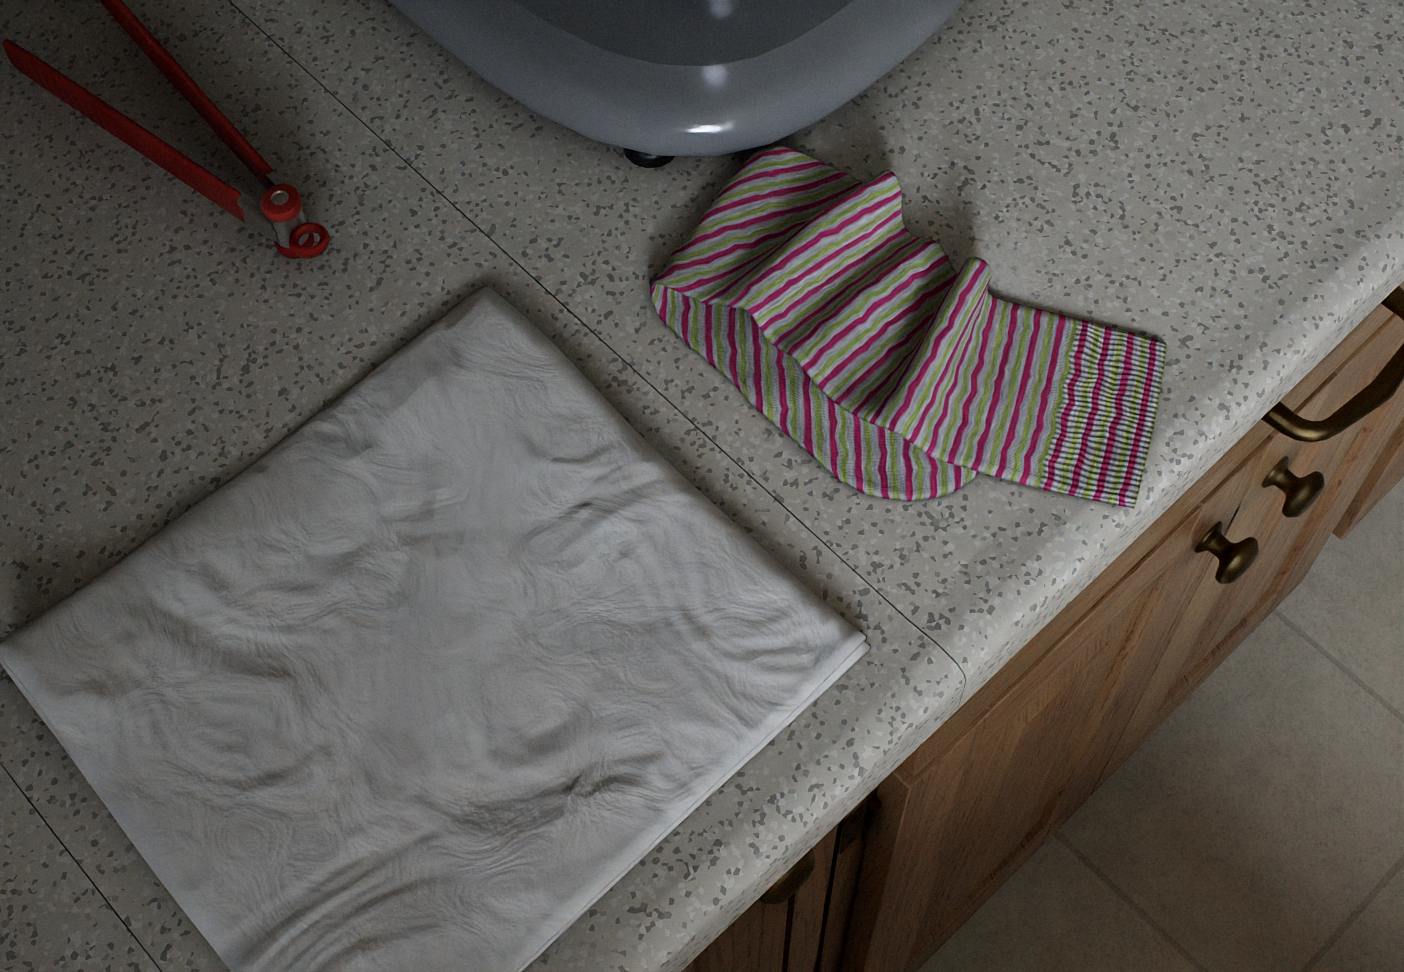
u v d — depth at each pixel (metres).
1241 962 1.484
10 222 0.734
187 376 0.696
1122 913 1.507
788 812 0.605
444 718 0.621
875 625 0.638
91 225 0.732
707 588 0.639
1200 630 1.233
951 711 0.651
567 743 0.615
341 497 0.663
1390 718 1.584
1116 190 0.728
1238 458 0.895
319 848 0.598
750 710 0.616
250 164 0.724
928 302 0.698
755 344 0.693
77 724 0.614
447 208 0.732
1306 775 1.560
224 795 0.606
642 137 0.720
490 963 0.576
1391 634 1.622
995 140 0.742
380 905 0.588
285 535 0.655
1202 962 1.485
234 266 0.720
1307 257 0.710
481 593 0.643
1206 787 1.558
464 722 0.620
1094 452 0.666
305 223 0.708
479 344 0.690
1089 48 0.765
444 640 0.635
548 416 0.674
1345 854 1.525
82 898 0.597
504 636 0.635
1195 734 1.582
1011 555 0.649
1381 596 1.641
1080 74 0.758
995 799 1.071
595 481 0.661
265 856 0.595
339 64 0.771
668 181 0.735
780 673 0.623
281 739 0.618
